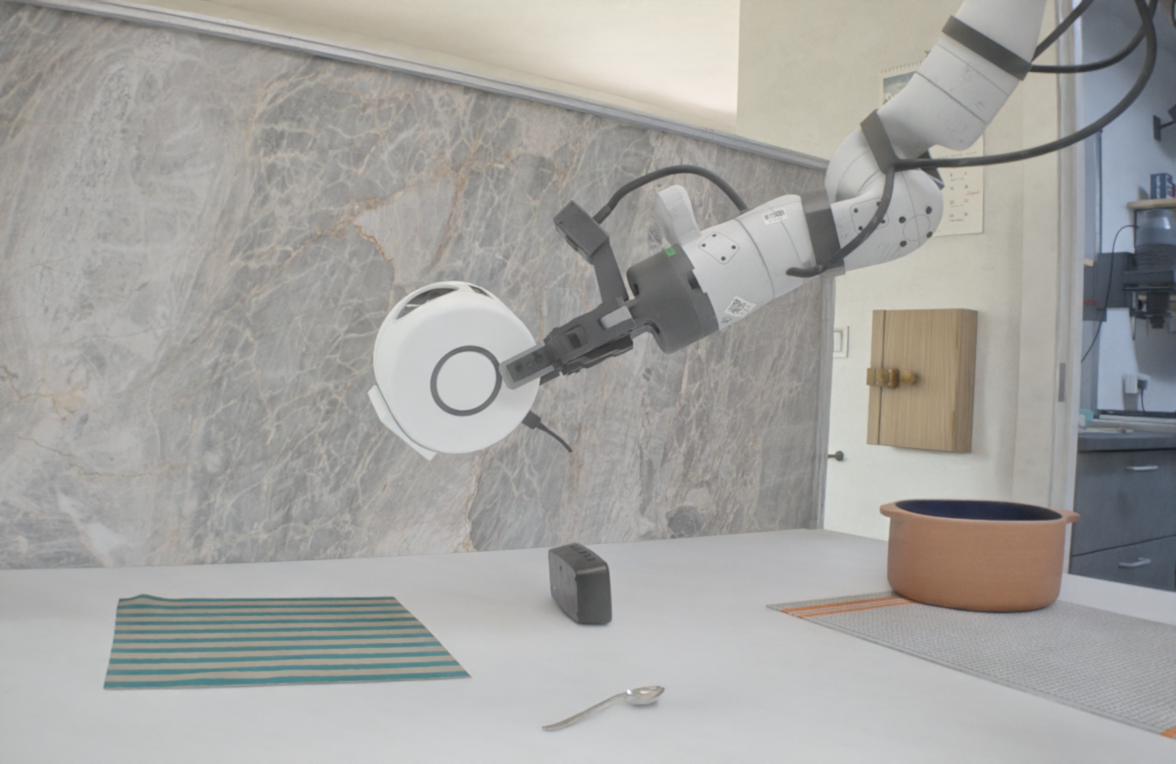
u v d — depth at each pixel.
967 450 2.086
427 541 1.465
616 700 0.834
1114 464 2.294
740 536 1.791
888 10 2.320
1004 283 2.043
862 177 0.742
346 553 1.393
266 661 0.873
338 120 1.370
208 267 1.273
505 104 1.522
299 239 1.343
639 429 1.684
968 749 0.724
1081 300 1.957
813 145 2.521
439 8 4.078
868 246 0.738
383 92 1.407
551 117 1.570
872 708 0.827
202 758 0.641
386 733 0.722
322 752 0.674
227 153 1.282
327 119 1.360
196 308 1.266
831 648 1.027
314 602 1.114
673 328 0.739
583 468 1.621
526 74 4.956
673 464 1.729
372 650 0.937
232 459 1.298
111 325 1.204
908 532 1.260
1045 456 1.932
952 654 0.996
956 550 1.200
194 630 0.953
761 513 1.855
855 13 2.409
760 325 1.841
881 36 2.338
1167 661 0.953
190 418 1.265
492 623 1.078
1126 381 3.520
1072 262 1.950
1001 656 0.987
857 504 2.355
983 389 2.078
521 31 4.333
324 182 1.361
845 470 2.392
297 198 1.340
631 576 1.381
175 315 1.250
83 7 1.148
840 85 2.448
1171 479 2.515
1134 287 3.098
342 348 1.383
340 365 1.382
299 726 0.721
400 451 1.437
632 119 1.637
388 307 1.422
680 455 1.737
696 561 1.520
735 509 1.816
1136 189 3.608
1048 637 1.067
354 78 1.381
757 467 1.845
